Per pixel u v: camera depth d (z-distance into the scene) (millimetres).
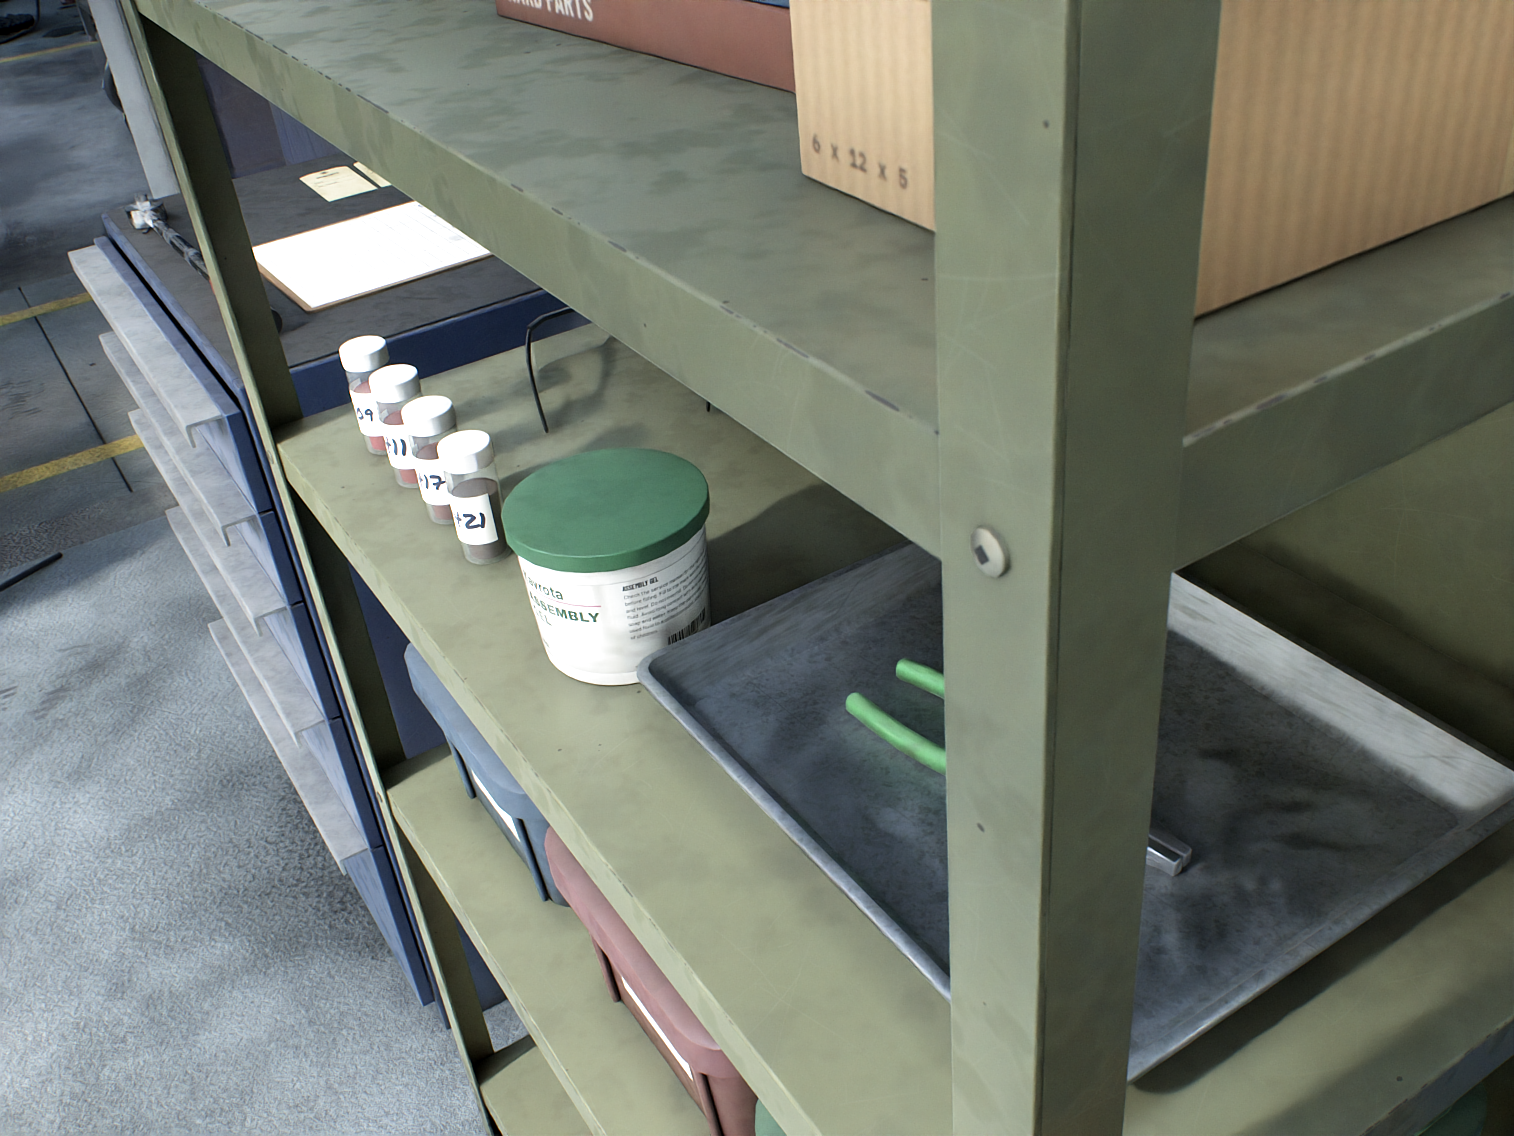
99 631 2606
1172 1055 595
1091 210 252
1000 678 321
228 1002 1860
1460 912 643
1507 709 751
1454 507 753
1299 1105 570
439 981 1499
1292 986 618
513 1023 1792
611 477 838
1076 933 360
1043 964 358
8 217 4666
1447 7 345
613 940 948
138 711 2396
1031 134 247
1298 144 338
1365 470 346
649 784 760
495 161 502
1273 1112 569
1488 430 718
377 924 1869
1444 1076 580
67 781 2260
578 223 444
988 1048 399
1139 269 265
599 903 976
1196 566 881
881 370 341
